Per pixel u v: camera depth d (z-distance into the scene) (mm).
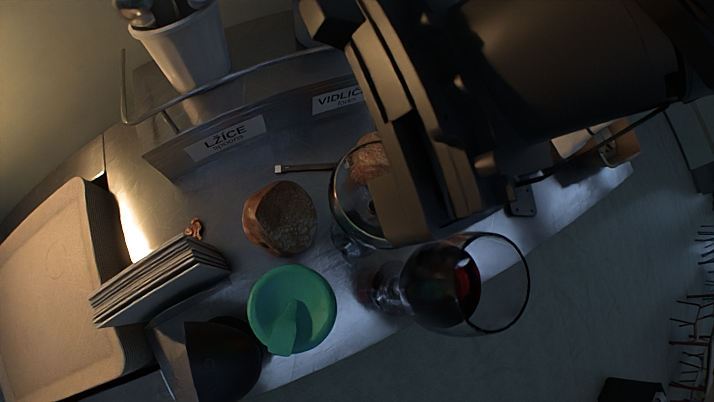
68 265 301
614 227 1506
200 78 272
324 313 260
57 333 284
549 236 435
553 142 288
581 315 1360
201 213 373
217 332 265
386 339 1212
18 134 217
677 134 2133
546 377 1278
